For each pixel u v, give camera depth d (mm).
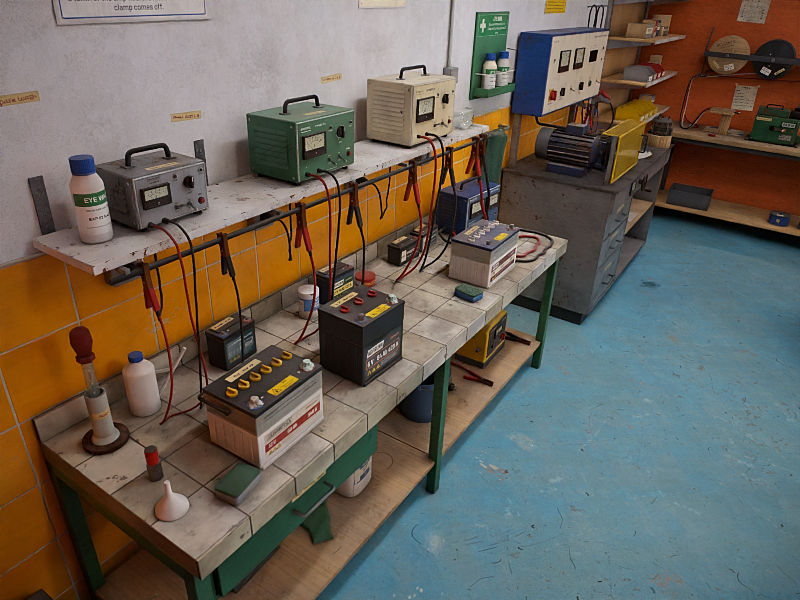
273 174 1724
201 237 1767
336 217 2294
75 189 1236
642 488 2425
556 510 2309
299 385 1475
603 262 3489
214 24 1599
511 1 3011
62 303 1456
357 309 1739
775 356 3358
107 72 1392
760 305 3916
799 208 5084
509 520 2259
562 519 2270
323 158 1748
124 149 1486
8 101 1232
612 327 3591
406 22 2320
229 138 1757
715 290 4094
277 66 1831
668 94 5333
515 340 3082
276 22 1777
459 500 2340
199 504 1337
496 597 1967
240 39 1685
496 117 3235
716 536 2216
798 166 4975
